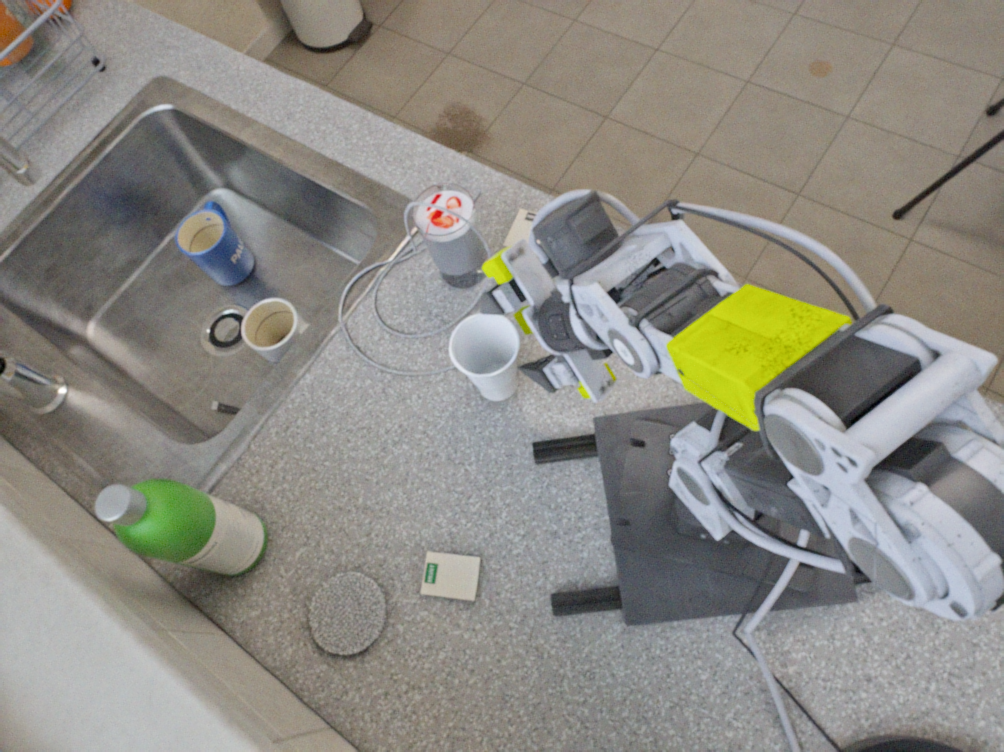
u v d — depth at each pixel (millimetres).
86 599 498
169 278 1097
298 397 785
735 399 369
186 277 1092
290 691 666
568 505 690
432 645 659
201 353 1033
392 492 724
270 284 1061
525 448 720
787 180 1842
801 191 1823
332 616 672
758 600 606
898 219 1746
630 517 641
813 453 312
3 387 763
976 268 1667
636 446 675
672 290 433
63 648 486
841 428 306
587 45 2136
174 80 1015
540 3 2236
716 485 480
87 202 995
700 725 599
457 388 758
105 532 746
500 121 2074
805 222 1786
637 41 2110
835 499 326
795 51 2001
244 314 1046
